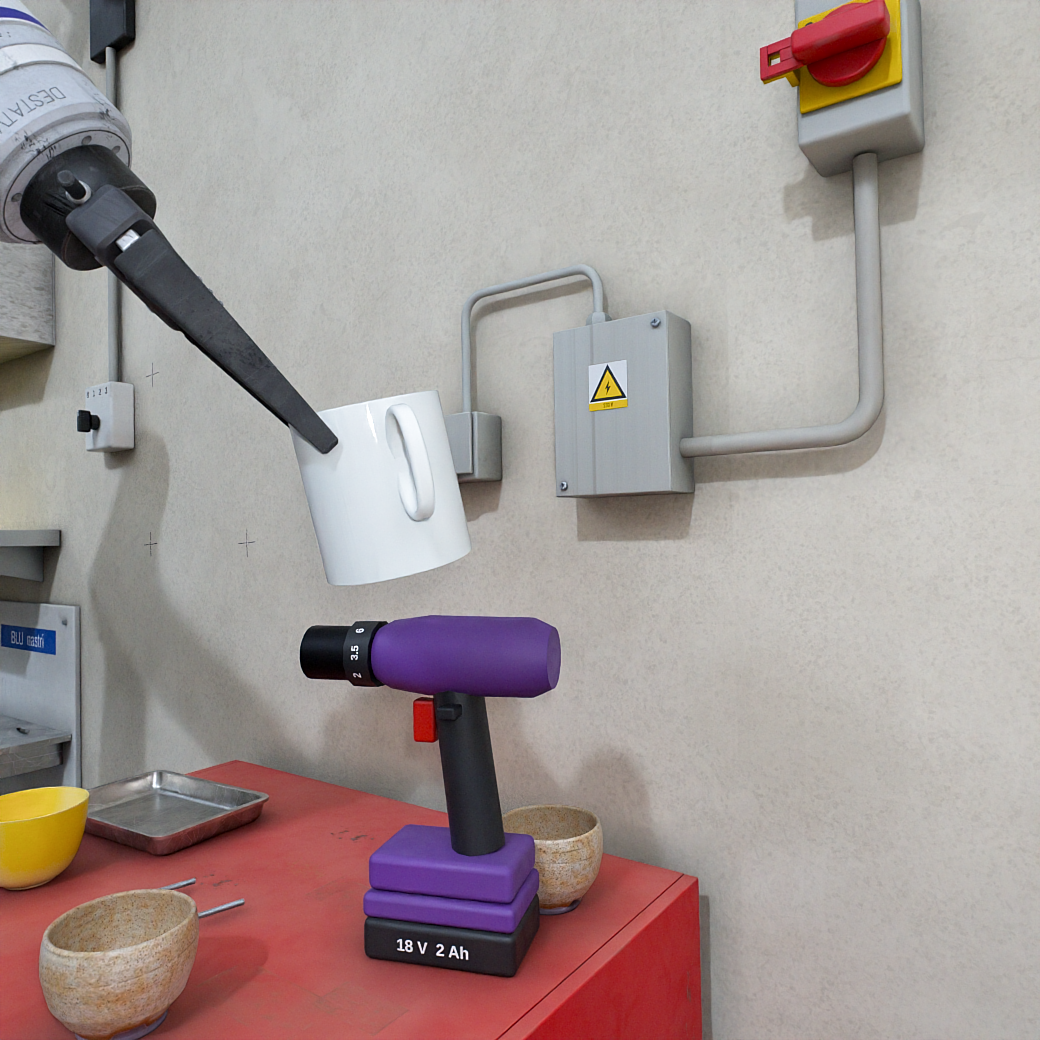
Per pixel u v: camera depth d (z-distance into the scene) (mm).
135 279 349
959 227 602
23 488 1557
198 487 1200
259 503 1111
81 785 1411
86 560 1405
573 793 803
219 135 1172
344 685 1005
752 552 695
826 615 658
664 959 626
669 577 741
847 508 648
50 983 455
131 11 1308
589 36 796
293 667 1065
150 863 737
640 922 607
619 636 772
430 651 559
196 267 1206
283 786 958
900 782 624
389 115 963
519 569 844
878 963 633
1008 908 581
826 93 588
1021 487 577
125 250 348
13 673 1551
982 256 593
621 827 770
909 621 621
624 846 768
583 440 735
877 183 614
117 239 348
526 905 561
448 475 425
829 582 656
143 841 754
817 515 662
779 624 681
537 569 830
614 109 779
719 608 712
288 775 1002
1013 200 581
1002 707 584
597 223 789
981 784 591
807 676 667
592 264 793
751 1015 693
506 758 853
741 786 700
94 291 1393
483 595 873
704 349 722
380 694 967
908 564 621
